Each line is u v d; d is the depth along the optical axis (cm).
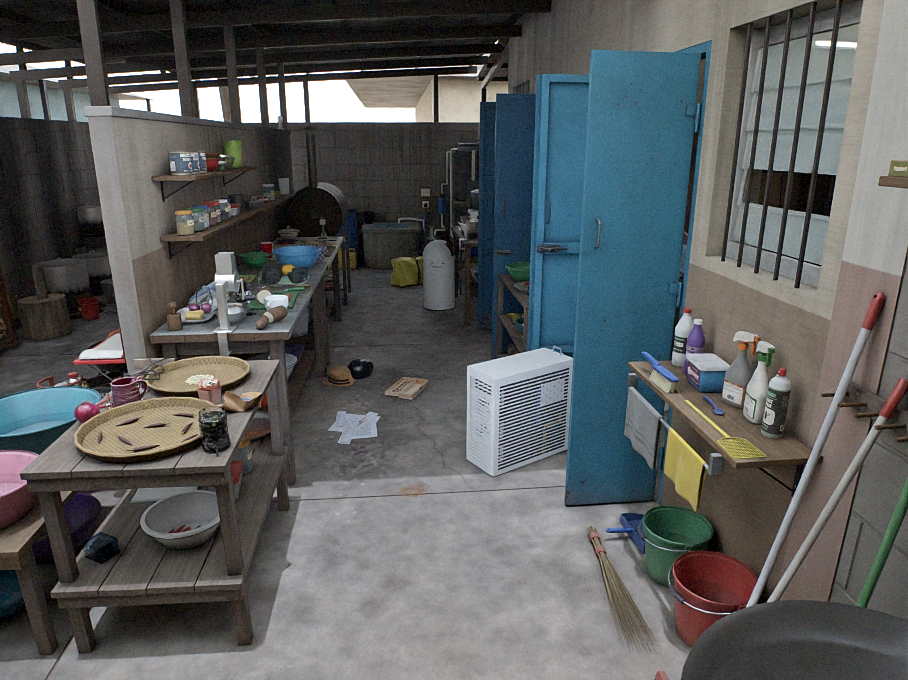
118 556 213.2
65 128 720.2
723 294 235.0
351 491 311.7
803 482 169.6
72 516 278.7
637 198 256.2
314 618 226.9
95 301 614.5
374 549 266.7
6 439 227.8
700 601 202.7
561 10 442.3
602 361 276.8
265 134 558.4
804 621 75.7
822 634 75.3
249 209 419.3
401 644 215.1
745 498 223.1
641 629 221.6
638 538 267.0
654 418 227.4
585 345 273.6
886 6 150.0
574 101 326.6
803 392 189.0
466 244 573.8
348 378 450.0
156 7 452.7
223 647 212.7
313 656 209.6
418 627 223.0
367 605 233.7
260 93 572.0
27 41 639.9
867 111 158.4
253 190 505.6
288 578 248.1
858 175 162.8
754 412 201.1
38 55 541.9
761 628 75.1
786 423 198.0
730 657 72.9
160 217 301.0
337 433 374.6
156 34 550.8
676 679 200.0
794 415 193.8
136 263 271.4
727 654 72.7
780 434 191.4
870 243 159.5
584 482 294.8
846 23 179.5
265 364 274.5
